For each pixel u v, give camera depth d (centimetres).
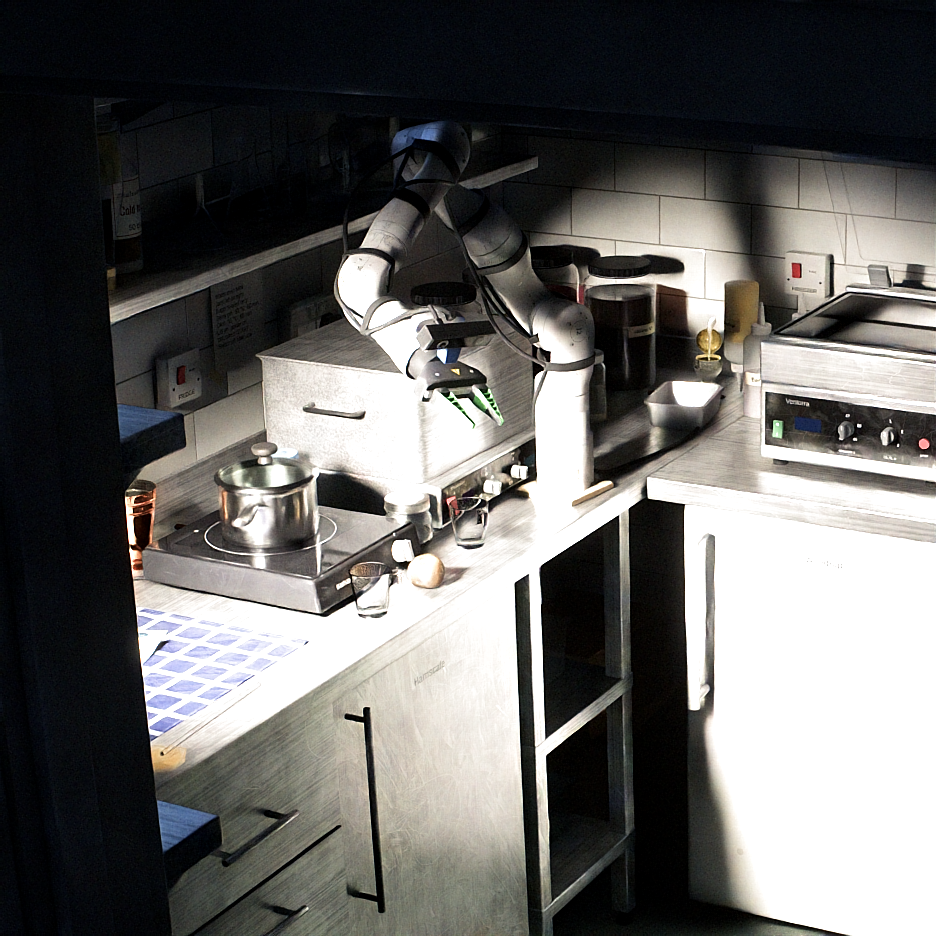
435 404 325.9
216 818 160.6
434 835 364.6
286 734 315.7
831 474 409.2
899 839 415.8
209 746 300.3
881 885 420.7
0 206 107.6
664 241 465.3
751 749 421.7
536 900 402.0
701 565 412.6
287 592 342.6
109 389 120.3
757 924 439.3
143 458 146.7
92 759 123.1
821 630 407.5
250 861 311.9
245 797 308.6
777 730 418.1
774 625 410.9
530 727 389.6
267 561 346.5
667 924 438.6
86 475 119.0
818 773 417.8
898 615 400.5
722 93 86.0
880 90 83.5
